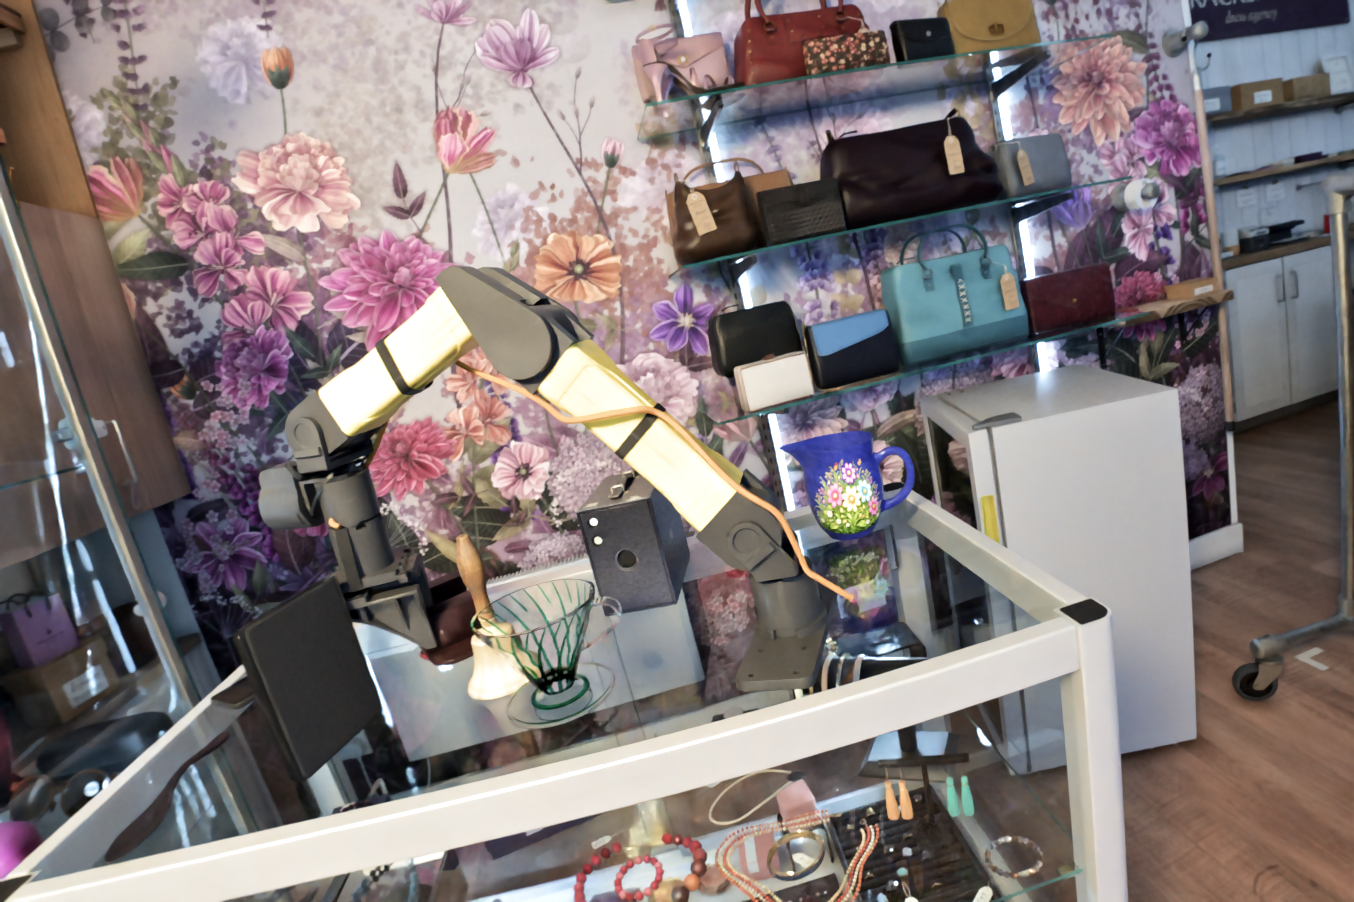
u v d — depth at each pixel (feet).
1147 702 4.864
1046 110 6.226
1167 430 4.438
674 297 5.879
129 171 4.938
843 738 1.778
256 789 5.785
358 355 5.479
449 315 1.987
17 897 1.590
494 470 5.825
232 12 4.903
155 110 4.907
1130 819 4.434
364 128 5.220
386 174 5.306
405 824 1.670
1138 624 4.741
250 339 5.300
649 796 1.738
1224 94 10.489
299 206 5.219
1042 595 2.071
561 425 5.871
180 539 5.422
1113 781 1.912
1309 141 11.712
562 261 5.667
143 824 1.807
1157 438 4.455
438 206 5.419
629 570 2.587
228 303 5.227
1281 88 10.662
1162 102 6.436
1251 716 5.020
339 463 2.185
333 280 5.355
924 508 2.977
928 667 1.805
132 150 4.919
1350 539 4.894
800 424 6.252
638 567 2.581
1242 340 10.586
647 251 5.779
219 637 5.598
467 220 5.478
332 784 3.220
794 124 5.832
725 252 5.035
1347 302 4.530
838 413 6.301
